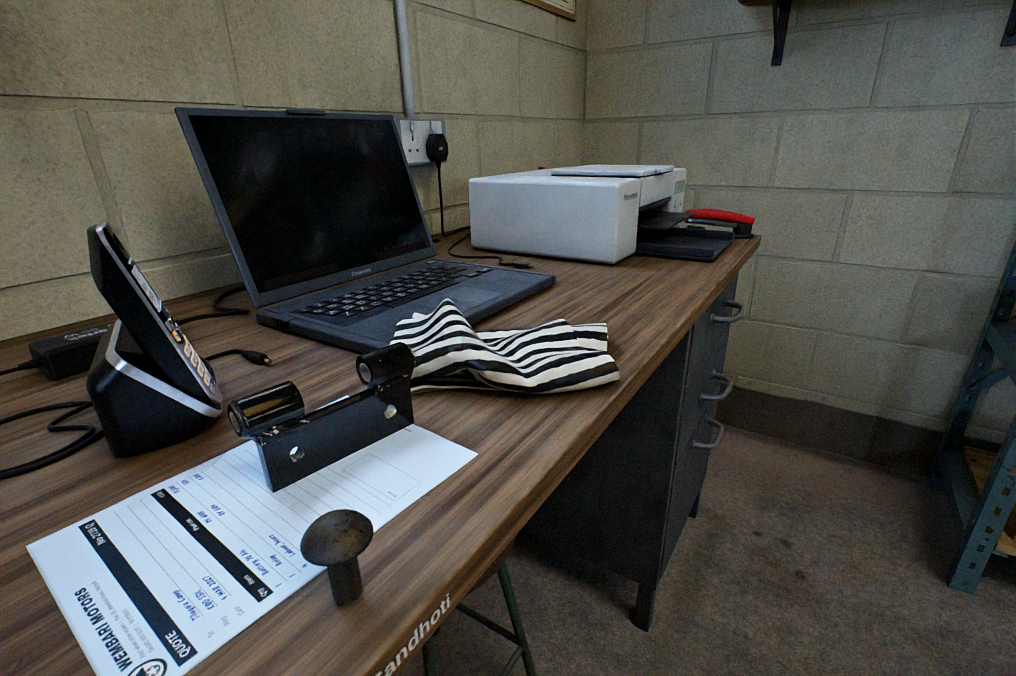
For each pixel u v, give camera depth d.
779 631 1.018
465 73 1.135
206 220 0.729
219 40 0.698
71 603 0.236
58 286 0.604
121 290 0.317
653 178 0.894
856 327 1.429
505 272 0.741
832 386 1.514
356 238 0.710
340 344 0.516
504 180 0.879
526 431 0.367
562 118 1.544
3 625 0.226
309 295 0.706
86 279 0.626
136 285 0.320
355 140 0.727
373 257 0.731
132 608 0.233
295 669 0.204
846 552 1.205
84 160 0.599
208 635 0.219
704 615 1.055
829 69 1.272
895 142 1.249
